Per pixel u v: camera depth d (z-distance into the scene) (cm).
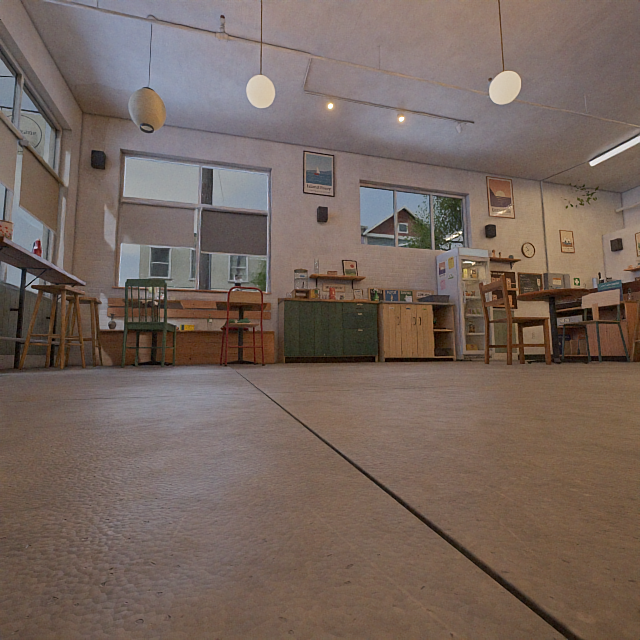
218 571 16.4
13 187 360.6
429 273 634.3
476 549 18.1
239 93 477.4
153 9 361.4
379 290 602.8
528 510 22.5
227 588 15.2
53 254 457.8
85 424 52.8
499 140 586.3
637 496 24.6
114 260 506.3
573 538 19.1
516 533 19.7
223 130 555.4
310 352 512.3
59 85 438.9
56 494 25.8
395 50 412.1
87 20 372.7
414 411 62.7
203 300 528.9
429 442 40.3
